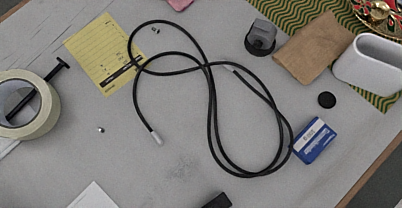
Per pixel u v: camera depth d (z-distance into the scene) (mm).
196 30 627
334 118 574
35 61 612
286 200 535
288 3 640
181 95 589
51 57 614
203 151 559
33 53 617
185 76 600
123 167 553
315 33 599
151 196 539
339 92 588
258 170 549
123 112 581
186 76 600
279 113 569
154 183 545
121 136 569
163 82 597
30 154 561
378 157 553
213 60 609
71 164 555
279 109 580
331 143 561
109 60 610
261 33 565
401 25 620
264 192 539
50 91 538
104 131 569
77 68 607
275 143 562
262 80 596
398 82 518
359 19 628
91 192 538
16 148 564
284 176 546
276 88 591
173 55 612
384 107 577
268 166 541
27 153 562
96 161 556
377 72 518
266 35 566
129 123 575
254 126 571
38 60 613
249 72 592
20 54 617
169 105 584
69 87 596
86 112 582
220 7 641
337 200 534
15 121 575
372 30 621
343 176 545
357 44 540
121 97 589
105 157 558
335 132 545
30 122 524
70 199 539
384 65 495
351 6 602
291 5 639
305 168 549
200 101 586
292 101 584
